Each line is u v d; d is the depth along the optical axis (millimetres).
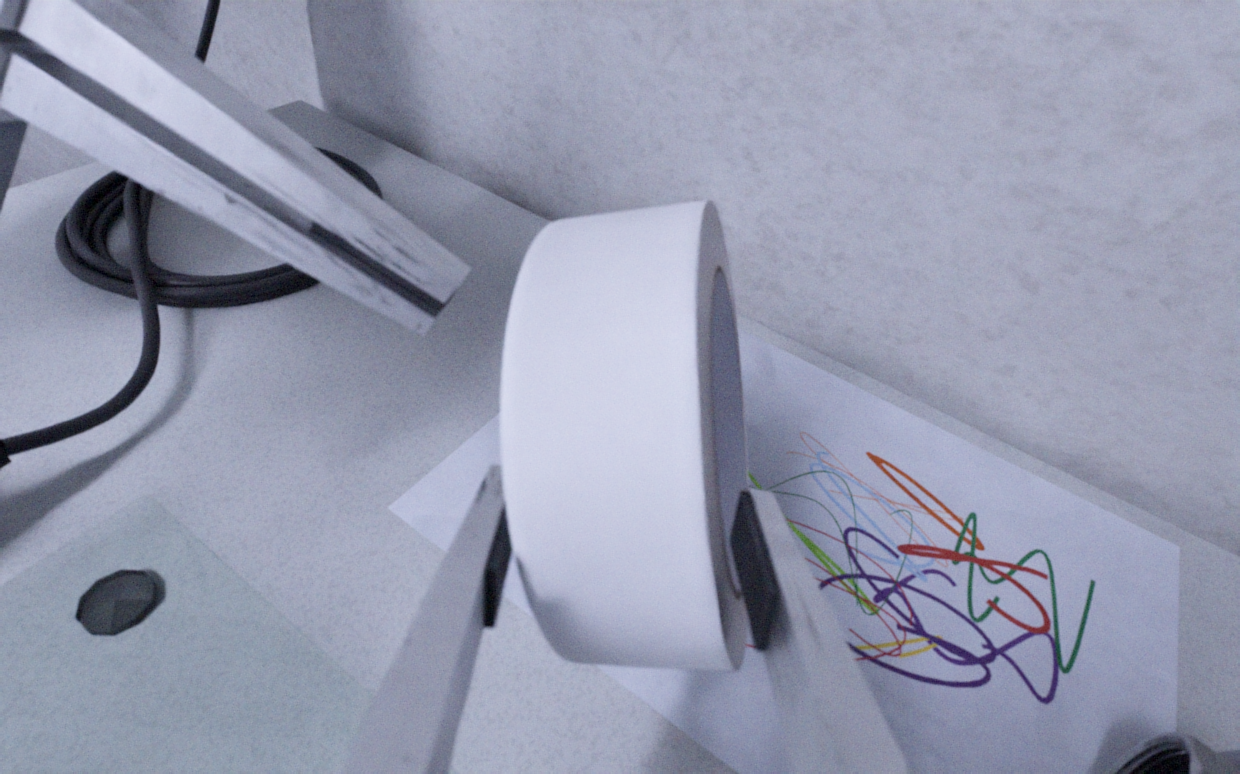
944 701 243
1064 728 241
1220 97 244
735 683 239
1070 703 248
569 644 132
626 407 112
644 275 122
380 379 326
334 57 516
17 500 258
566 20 382
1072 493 325
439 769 87
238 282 348
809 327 401
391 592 249
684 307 115
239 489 273
